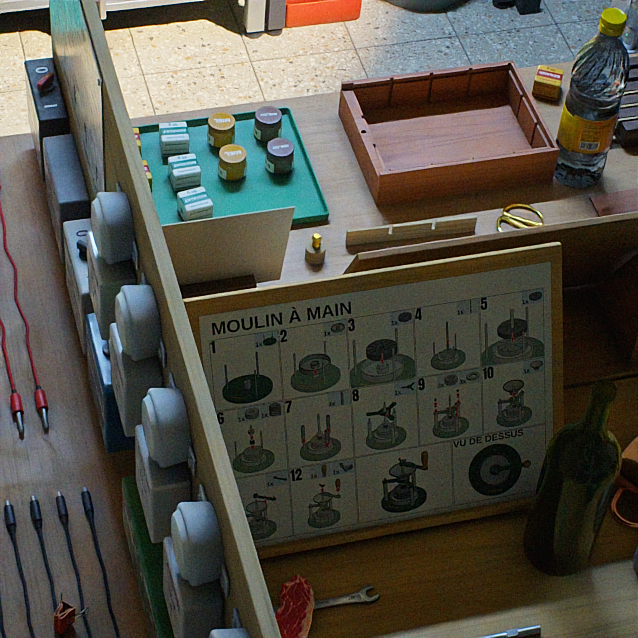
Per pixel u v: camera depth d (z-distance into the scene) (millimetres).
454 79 2575
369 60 4001
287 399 1977
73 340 2248
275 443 1992
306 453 2008
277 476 2008
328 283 1943
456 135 2553
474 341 2016
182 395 1676
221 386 1950
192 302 1907
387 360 1994
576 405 2231
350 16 4079
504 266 1994
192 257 2224
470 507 2091
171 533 1610
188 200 2383
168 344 1721
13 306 2280
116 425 2047
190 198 2385
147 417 1669
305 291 1939
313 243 2351
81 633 1959
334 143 2533
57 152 2264
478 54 4041
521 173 2480
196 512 1583
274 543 2037
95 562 2023
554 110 2615
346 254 2384
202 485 1635
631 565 2071
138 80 3900
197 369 1631
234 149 2445
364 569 2042
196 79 3916
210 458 1569
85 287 2109
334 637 1977
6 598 1983
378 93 2556
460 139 2548
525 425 2073
